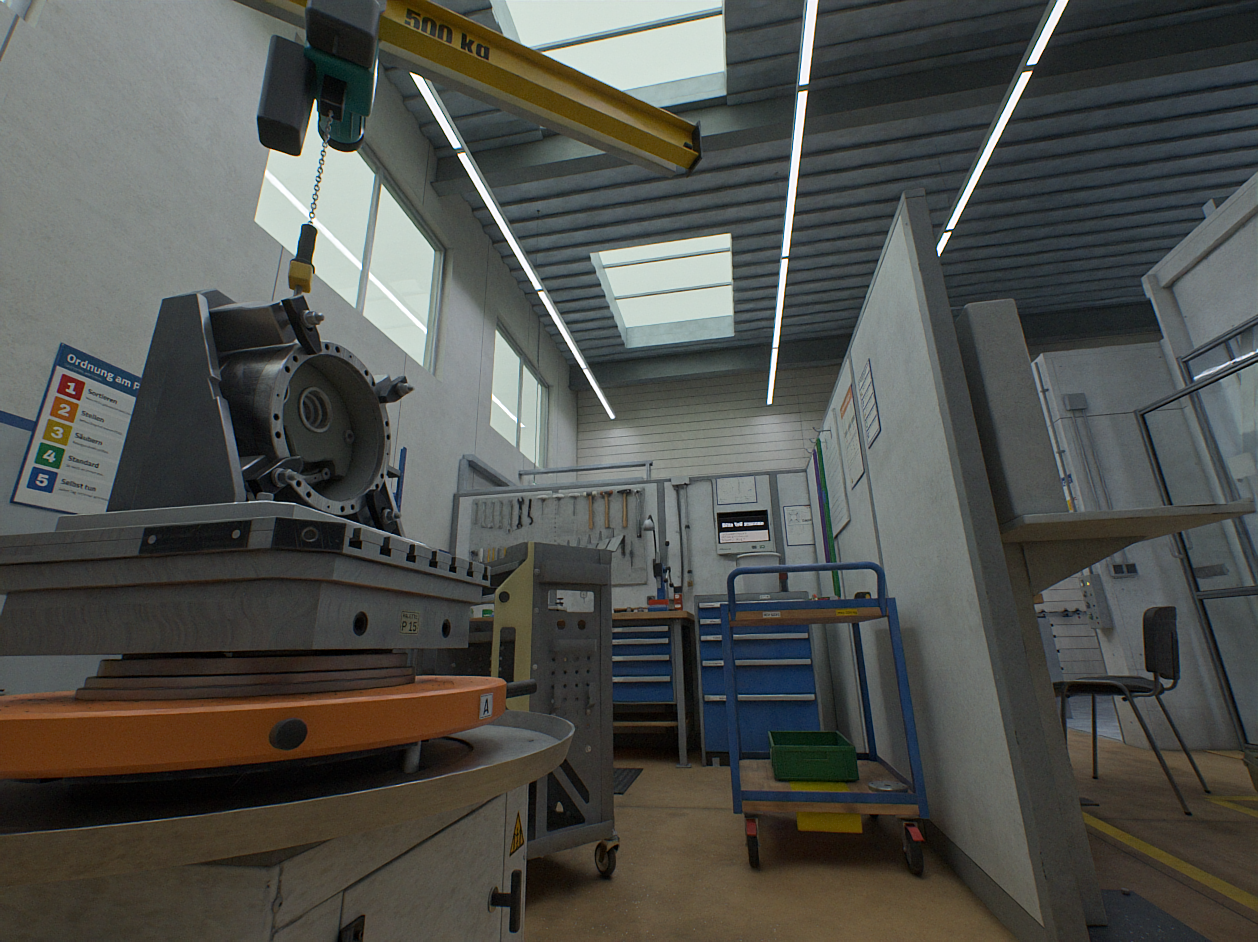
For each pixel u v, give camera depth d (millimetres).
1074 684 2618
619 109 2251
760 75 4502
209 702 587
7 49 1996
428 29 1921
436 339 5014
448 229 5240
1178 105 4787
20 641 670
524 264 5294
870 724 2453
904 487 1951
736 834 2146
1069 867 1187
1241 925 1393
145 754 507
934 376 1594
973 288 7217
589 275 6800
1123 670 3739
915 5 3989
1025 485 1468
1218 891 1579
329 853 527
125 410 2293
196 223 2678
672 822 2310
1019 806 1283
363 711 604
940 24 4153
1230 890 1583
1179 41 4110
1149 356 4247
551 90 2056
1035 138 5125
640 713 3993
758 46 4283
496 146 5030
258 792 648
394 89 4500
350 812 487
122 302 2317
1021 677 1302
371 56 1630
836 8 4039
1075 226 6169
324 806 475
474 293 5696
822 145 5148
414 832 660
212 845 435
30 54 2064
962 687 1566
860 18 4064
